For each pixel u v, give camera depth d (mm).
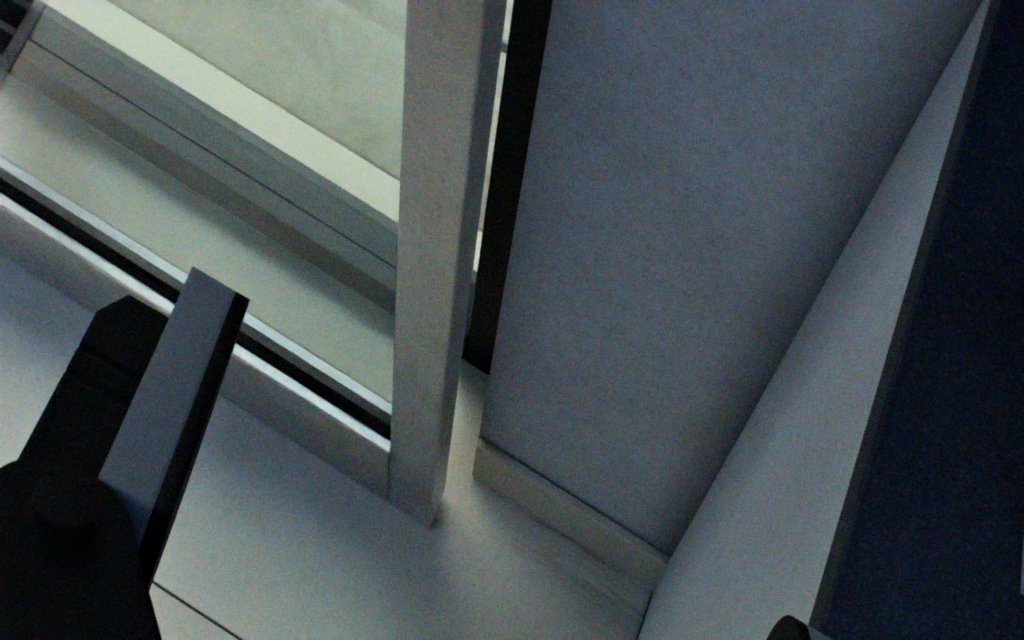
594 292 1102
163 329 144
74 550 107
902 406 553
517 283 1154
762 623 686
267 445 1485
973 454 549
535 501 1458
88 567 107
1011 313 570
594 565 1480
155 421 125
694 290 1026
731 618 803
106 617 104
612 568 1481
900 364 558
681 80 860
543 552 1479
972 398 557
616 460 1309
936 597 530
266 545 1452
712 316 1040
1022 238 581
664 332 1092
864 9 742
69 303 1511
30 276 1516
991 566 536
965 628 528
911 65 754
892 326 621
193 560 1440
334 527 1465
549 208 1044
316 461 1485
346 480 1481
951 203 583
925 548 536
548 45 900
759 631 687
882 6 734
